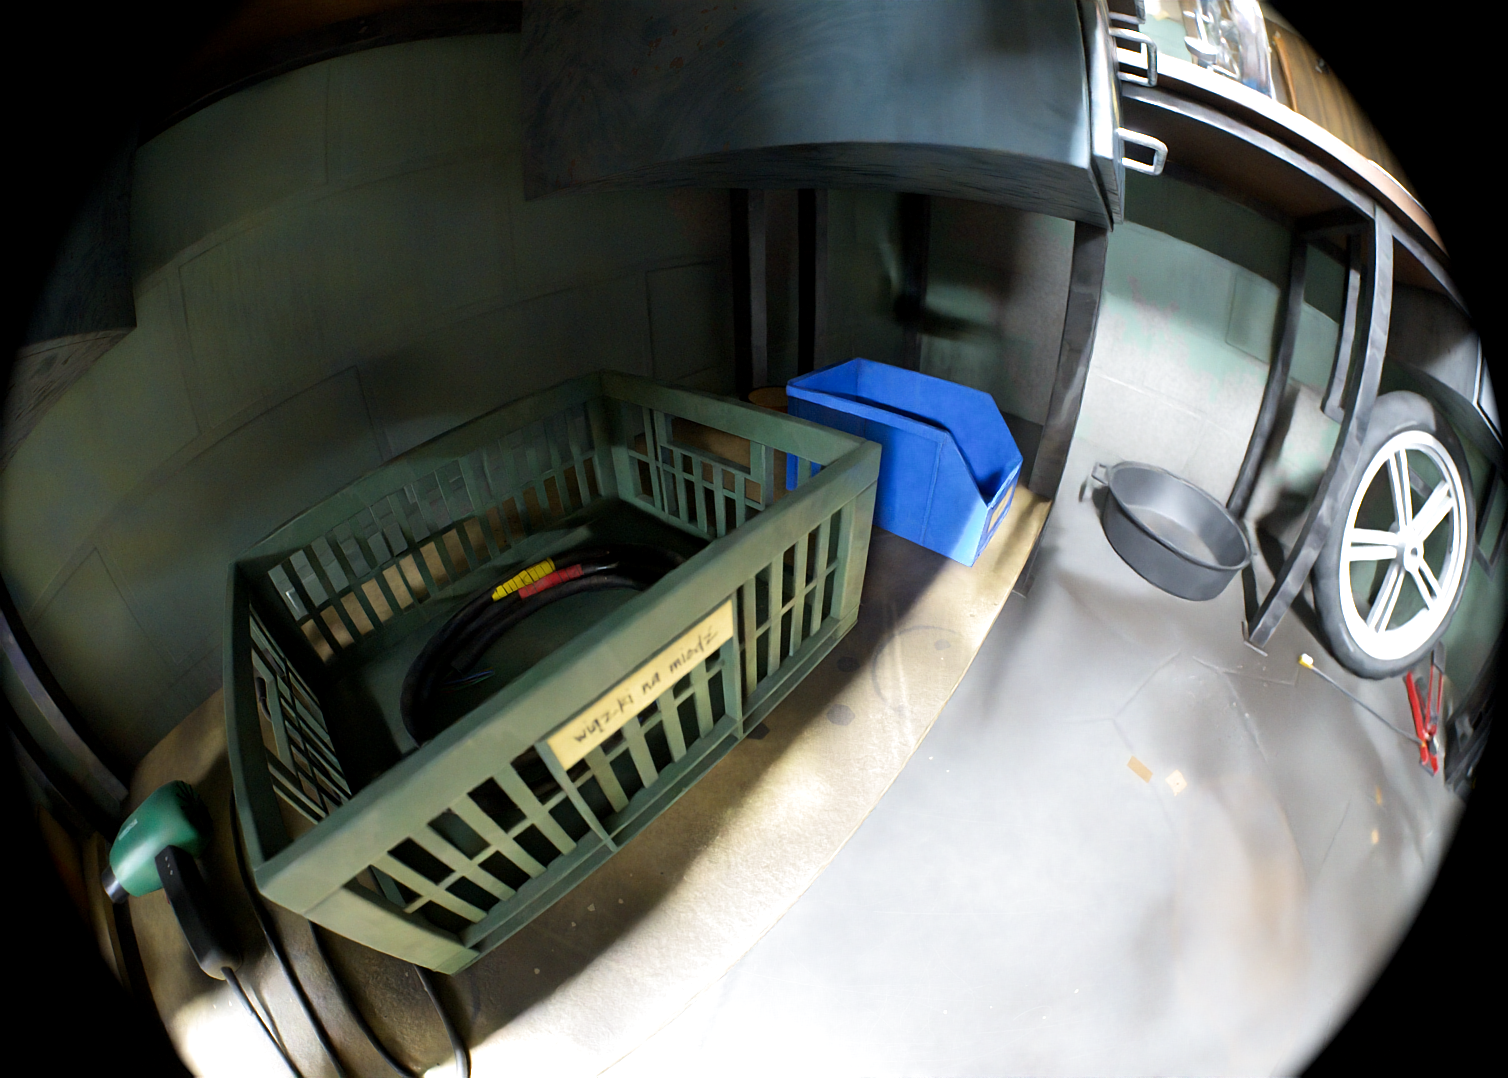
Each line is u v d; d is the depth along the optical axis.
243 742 0.130
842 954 0.327
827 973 0.313
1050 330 1.034
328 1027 0.113
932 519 0.485
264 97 0.122
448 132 0.329
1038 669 0.565
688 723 0.336
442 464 0.370
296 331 0.319
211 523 0.302
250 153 0.158
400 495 0.504
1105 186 0.200
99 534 0.160
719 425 0.390
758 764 0.324
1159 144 0.161
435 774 0.141
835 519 0.361
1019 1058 0.207
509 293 0.506
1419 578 0.233
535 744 0.182
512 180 0.426
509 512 0.579
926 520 0.487
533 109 0.322
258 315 0.273
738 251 0.701
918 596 0.450
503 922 0.199
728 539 0.237
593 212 0.530
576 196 0.500
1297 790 0.309
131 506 0.199
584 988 0.195
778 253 0.824
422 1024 0.148
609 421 0.489
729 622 0.253
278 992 0.114
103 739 0.152
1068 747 0.470
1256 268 0.534
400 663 0.368
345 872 0.114
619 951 0.217
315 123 0.200
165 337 0.182
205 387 0.250
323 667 0.327
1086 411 1.073
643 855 0.270
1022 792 0.436
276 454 0.352
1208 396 0.801
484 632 0.382
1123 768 0.432
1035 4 0.088
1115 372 0.965
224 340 0.250
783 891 0.251
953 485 0.451
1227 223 0.532
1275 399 0.621
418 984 0.171
